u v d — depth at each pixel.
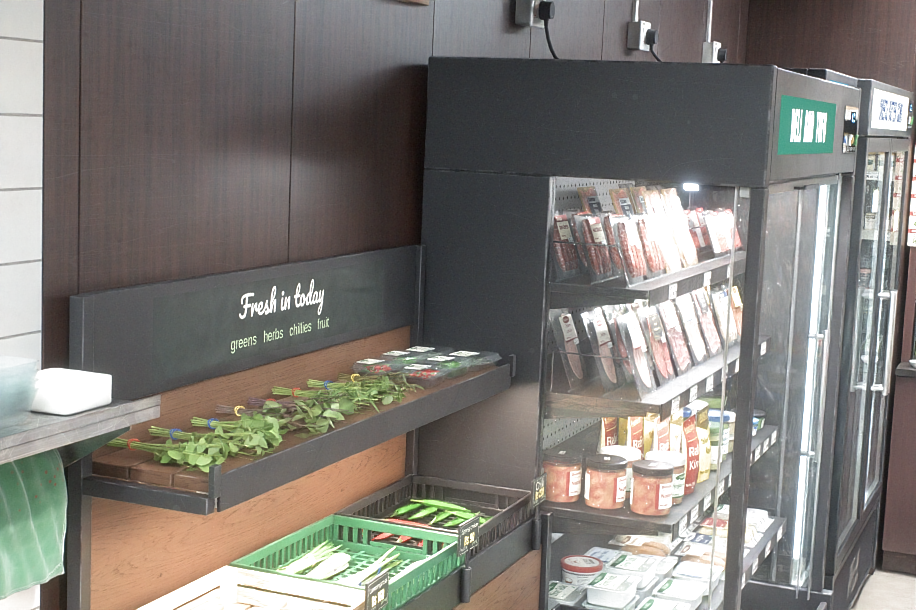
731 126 2.853
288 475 2.182
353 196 2.879
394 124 3.023
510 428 3.101
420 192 3.173
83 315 2.037
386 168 3.006
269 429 2.221
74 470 2.069
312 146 2.707
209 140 2.385
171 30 2.259
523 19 3.594
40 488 1.920
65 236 2.064
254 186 2.528
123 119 2.165
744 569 3.611
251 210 2.526
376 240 2.992
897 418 6.007
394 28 2.983
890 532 6.064
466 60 3.058
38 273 2.017
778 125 2.905
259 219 2.554
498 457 3.119
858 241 4.663
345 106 2.815
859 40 5.888
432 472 3.184
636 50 4.600
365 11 2.857
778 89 2.872
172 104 2.279
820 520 4.074
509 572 2.868
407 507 3.041
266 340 2.536
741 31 5.968
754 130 2.837
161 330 2.237
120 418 1.881
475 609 2.711
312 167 2.714
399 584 2.425
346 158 2.837
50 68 2.002
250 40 2.474
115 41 2.131
